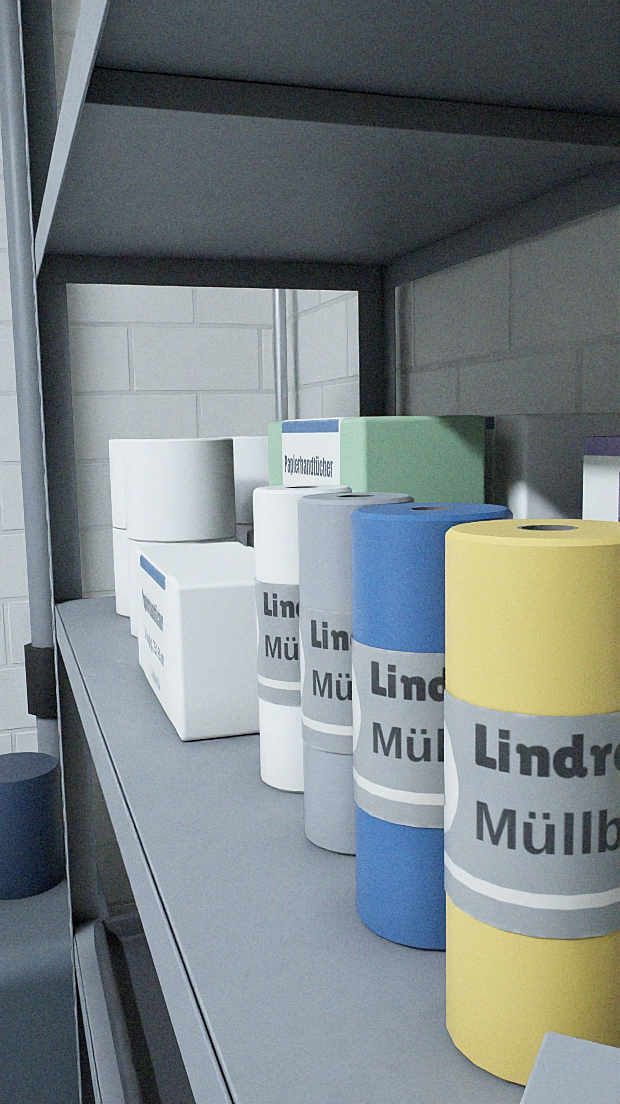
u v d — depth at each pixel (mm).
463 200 910
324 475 712
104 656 879
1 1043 1396
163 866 450
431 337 1189
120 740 637
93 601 1170
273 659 531
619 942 290
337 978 356
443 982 352
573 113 659
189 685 624
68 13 1684
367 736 375
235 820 502
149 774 572
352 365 1455
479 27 517
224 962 368
